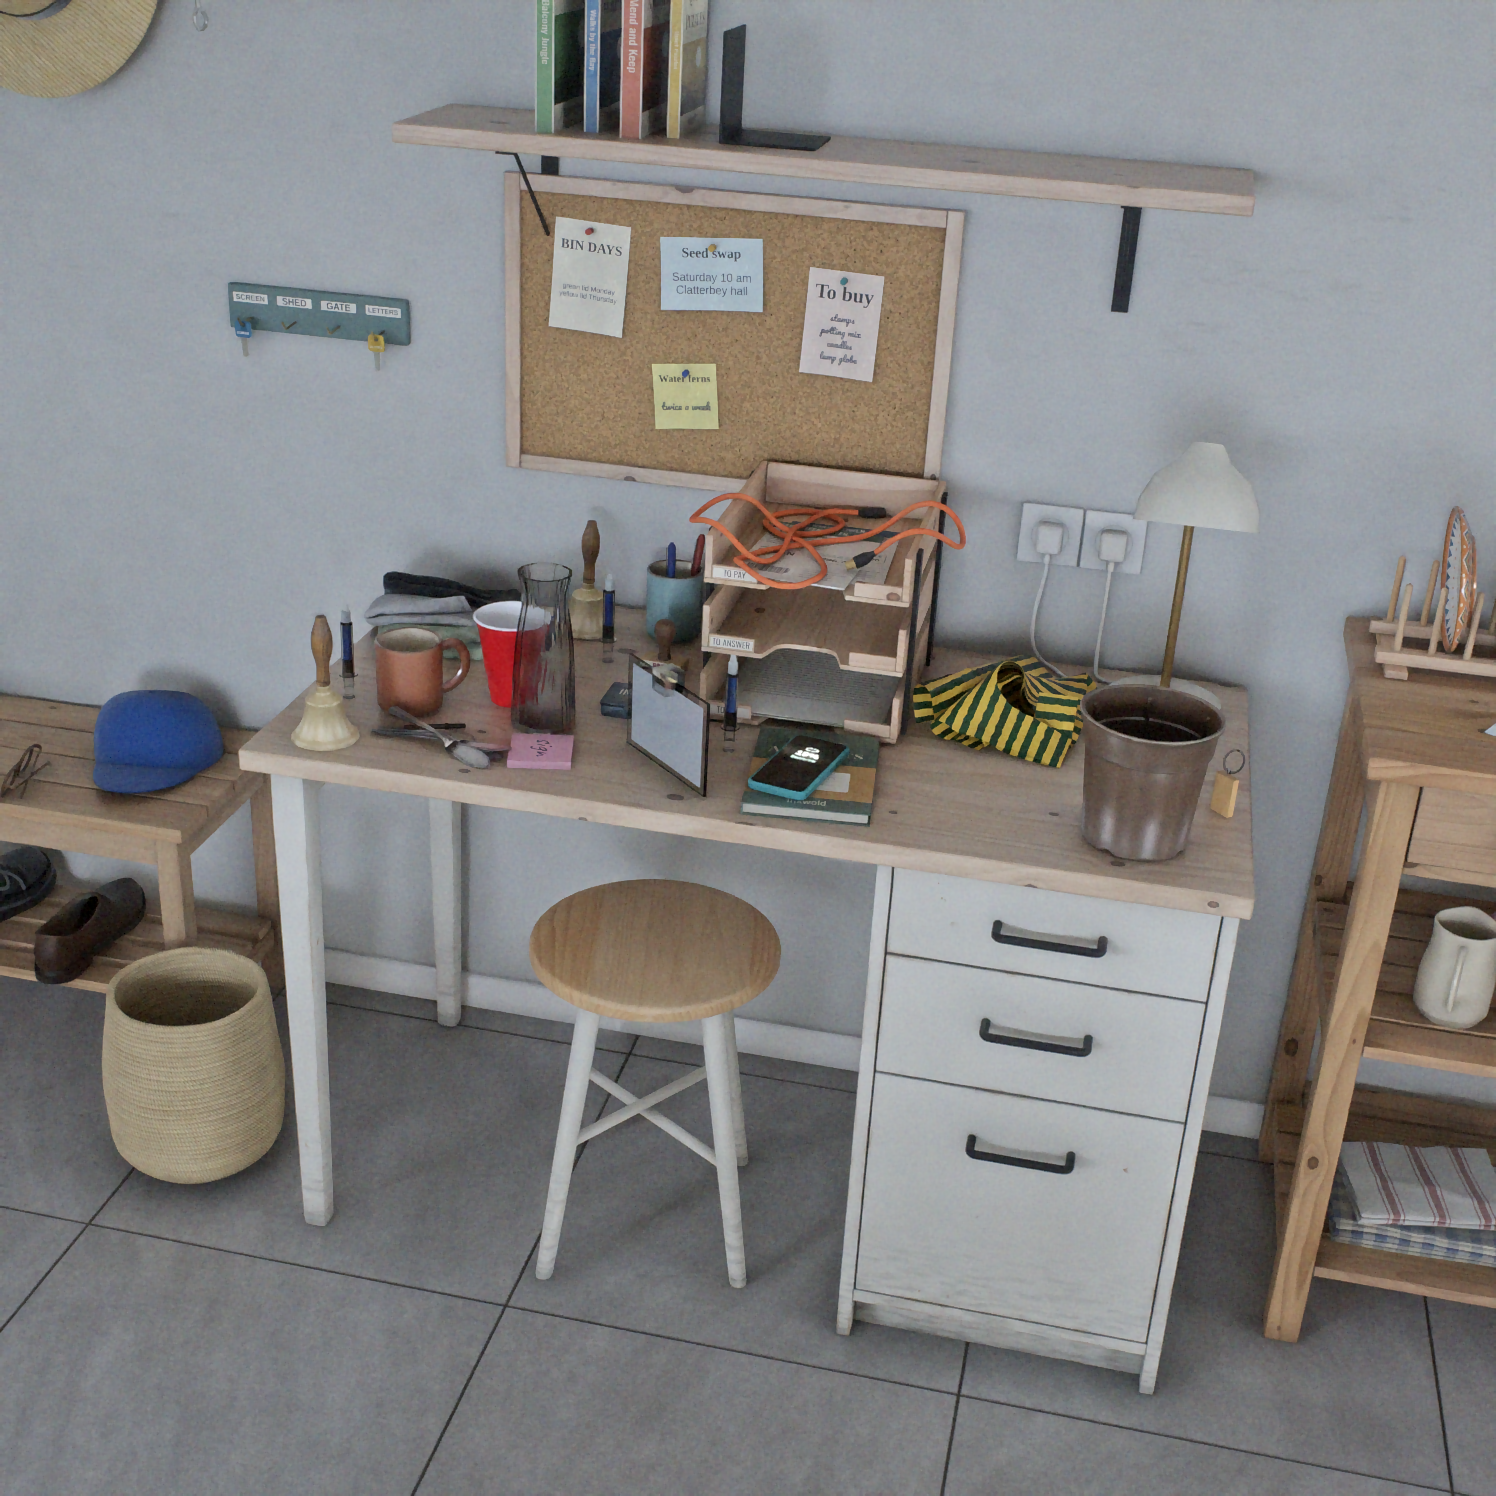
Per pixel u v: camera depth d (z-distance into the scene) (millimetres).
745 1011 3070
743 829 2214
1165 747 2096
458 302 2688
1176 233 2443
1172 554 2614
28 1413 2330
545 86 2350
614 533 2780
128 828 2748
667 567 2639
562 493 2772
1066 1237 2377
